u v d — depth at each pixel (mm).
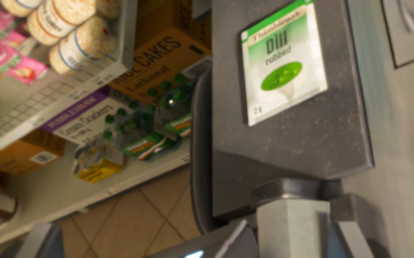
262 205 515
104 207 2401
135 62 1888
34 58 1874
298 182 509
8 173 2856
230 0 737
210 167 951
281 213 496
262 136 602
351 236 153
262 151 594
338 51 572
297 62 598
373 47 552
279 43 629
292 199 501
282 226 490
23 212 2597
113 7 1531
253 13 693
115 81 1984
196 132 986
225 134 645
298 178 547
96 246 2335
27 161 2581
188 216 2009
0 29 1836
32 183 2643
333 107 549
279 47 627
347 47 566
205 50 1835
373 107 525
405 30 533
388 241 465
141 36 1835
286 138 577
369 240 159
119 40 1503
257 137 607
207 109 1004
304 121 569
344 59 563
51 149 2495
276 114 600
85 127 2266
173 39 1785
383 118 513
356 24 578
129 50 1494
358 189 503
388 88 521
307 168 544
